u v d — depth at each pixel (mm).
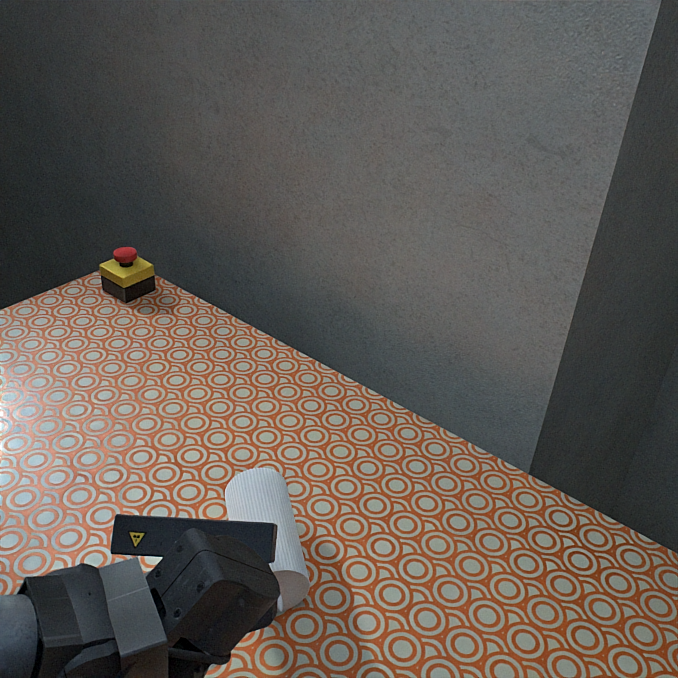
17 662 394
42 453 986
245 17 1183
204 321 1274
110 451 997
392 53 1028
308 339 1404
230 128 1312
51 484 941
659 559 901
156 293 1340
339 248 1251
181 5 1269
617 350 1298
